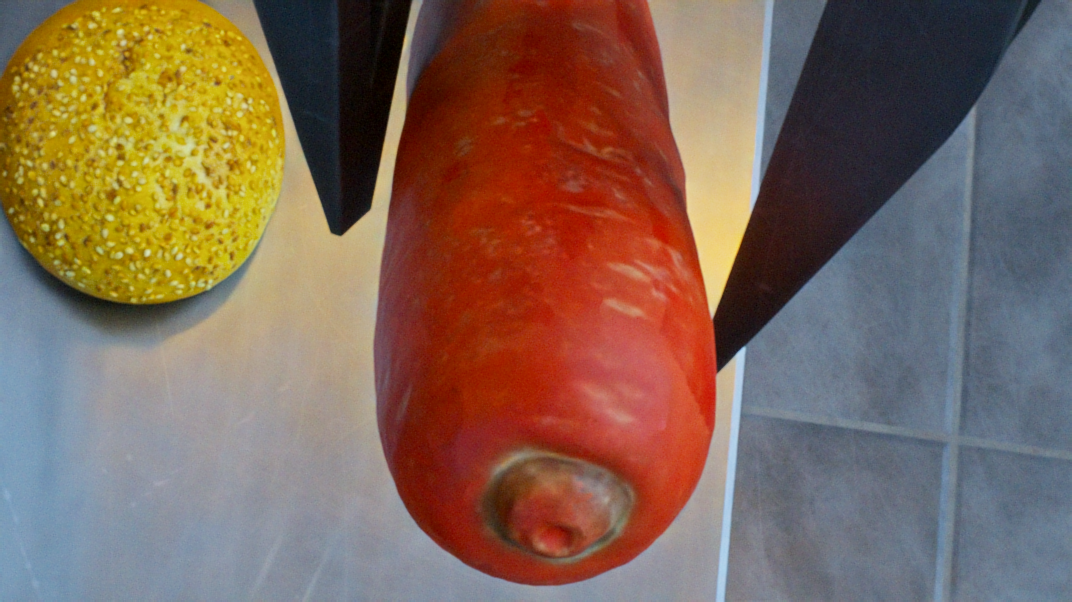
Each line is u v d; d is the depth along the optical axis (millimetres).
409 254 318
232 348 688
